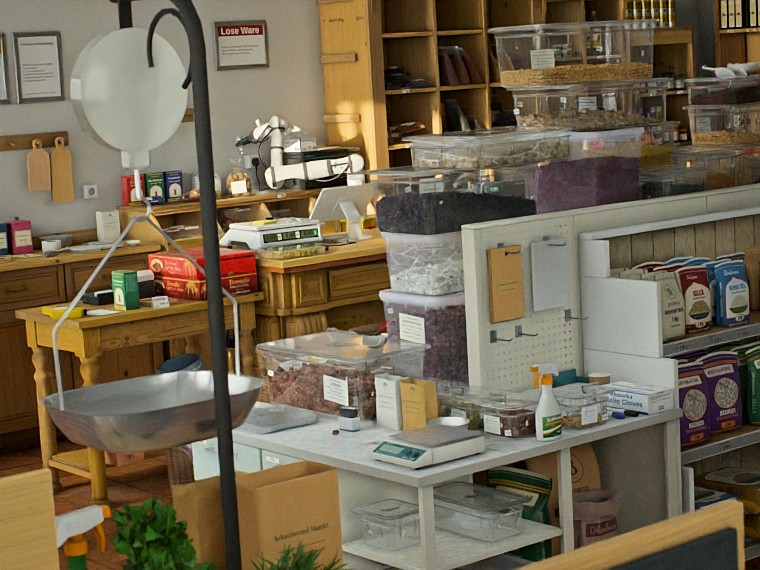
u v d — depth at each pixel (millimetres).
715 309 5533
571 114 5902
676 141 10658
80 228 8453
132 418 2525
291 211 9108
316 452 4829
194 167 8860
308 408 5399
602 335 5401
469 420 4981
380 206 5431
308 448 4884
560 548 5240
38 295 7868
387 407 5078
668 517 5160
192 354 7093
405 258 7542
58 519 2421
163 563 2144
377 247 7347
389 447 4666
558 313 5406
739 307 5498
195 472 5361
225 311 7058
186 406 2572
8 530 2267
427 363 5494
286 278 7129
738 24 10731
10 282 7765
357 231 7646
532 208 5532
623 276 5403
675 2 11176
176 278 7087
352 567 4862
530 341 5334
